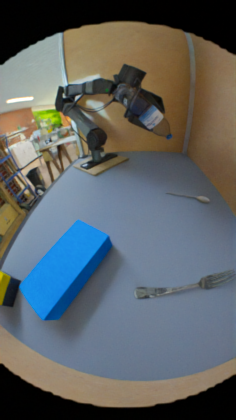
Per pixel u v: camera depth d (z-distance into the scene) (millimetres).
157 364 79
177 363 74
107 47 173
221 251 193
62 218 294
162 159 517
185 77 267
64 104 326
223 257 184
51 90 2206
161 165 468
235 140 205
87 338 115
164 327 122
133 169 452
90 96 390
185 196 318
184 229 242
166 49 159
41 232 265
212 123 284
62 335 113
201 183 363
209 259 187
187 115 422
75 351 96
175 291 160
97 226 268
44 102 3229
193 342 95
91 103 420
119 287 174
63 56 177
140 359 89
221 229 229
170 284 169
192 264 187
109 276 189
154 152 594
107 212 296
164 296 157
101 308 151
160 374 64
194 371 53
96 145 429
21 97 1623
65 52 159
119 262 206
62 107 336
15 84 821
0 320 99
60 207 327
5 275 138
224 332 89
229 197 274
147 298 158
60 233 260
